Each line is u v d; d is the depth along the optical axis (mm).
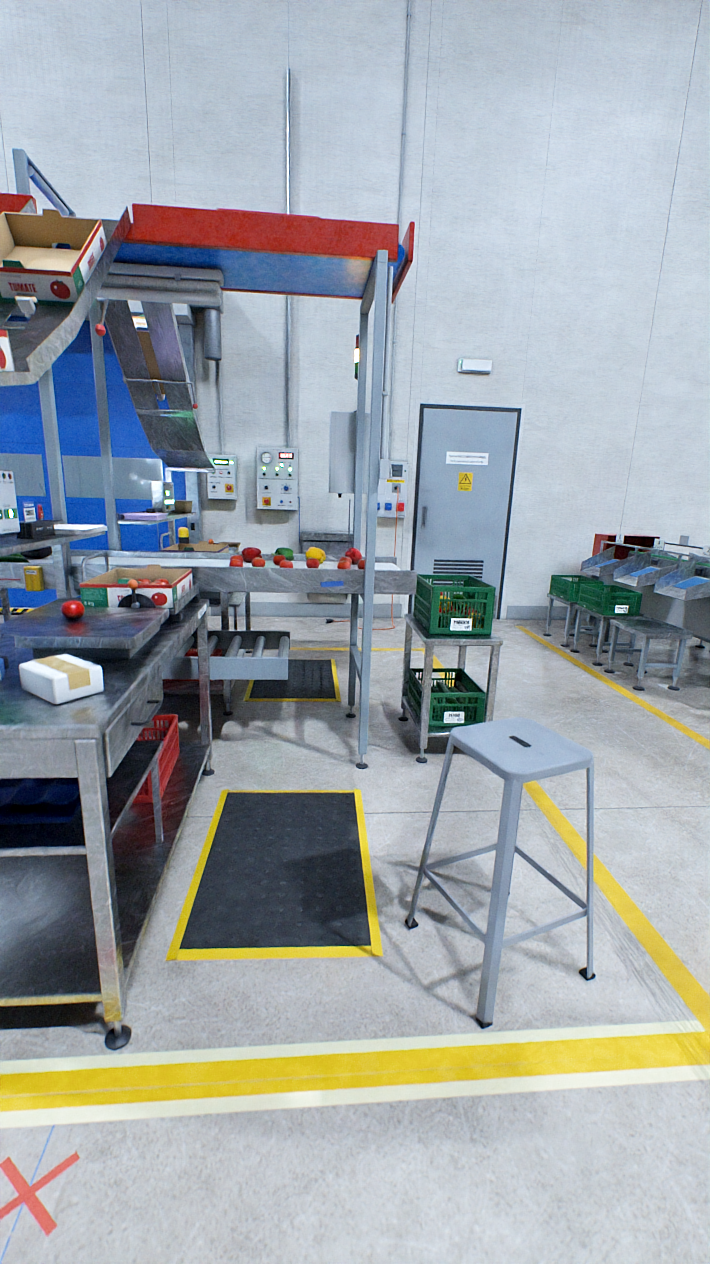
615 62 4711
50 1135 1101
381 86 4613
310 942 1583
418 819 2217
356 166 4745
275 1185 1034
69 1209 990
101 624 1577
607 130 4837
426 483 5480
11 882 1579
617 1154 1101
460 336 5169
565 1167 1076
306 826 2131
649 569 4613
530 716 3307
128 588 1883
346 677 3900
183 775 2198
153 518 2943
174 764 2264
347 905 1730
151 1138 1102
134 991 1421
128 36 4384
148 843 1772
